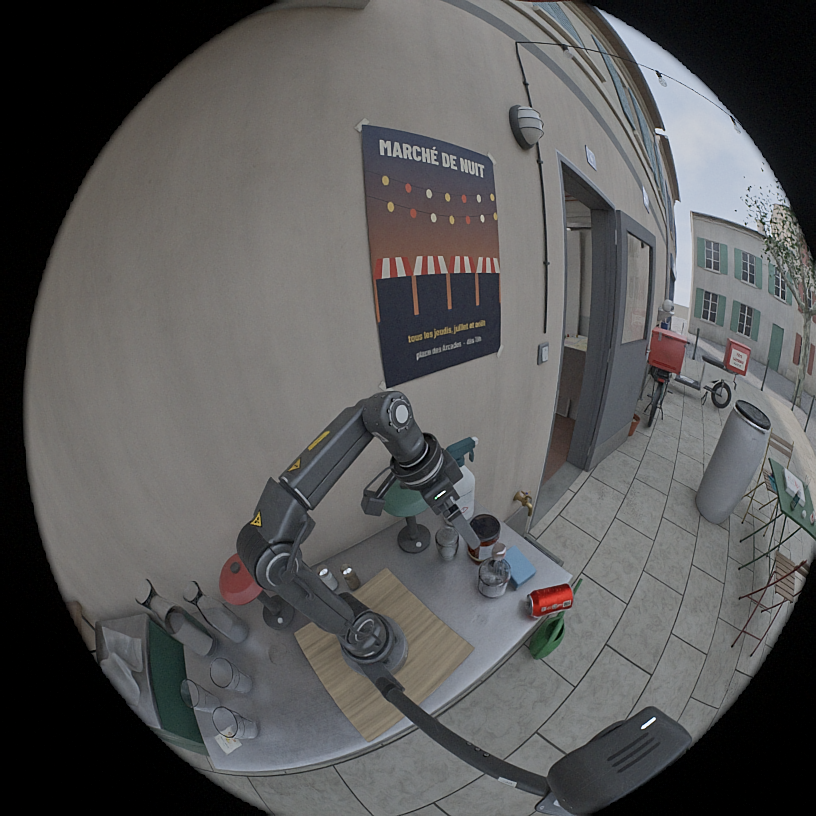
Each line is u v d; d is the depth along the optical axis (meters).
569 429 2.712
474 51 0.321
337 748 0.206
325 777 0.309
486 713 0.685
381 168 0.406
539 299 0.870
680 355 1.797
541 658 0.892
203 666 0.268
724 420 2.266
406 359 0.615
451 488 0.311
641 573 1.124
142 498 0.290
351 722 0.265
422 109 0.381
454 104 0.409
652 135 2.243
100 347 0.174
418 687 0.347
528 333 0.887
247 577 0.379
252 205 0.301
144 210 0.156
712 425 2.246
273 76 0.165
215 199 0.251
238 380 0.399
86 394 0.161
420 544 0.680
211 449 0.392
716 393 2.516
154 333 0.261
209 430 0.382
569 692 0.674
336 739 0.225
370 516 0.707
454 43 0.281
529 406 1.047
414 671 0.380
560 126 0.643
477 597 0.539
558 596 0.447
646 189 1.778
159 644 0.235
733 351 2.000
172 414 0.322
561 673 0.783
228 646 0.353
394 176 0.430
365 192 0.415
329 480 0.250
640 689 0.502
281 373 0.450
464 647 0.423
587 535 1.519
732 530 0.966
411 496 0.593
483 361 0.784
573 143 0.726
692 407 2.748
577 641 0.913
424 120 0.399
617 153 1.055
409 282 0.551
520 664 0.889
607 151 0.948
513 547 0.619
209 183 0.228
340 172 0.368
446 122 0.427
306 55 0.164
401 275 0.533
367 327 0.532
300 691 0.311
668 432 2.349
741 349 1.844
